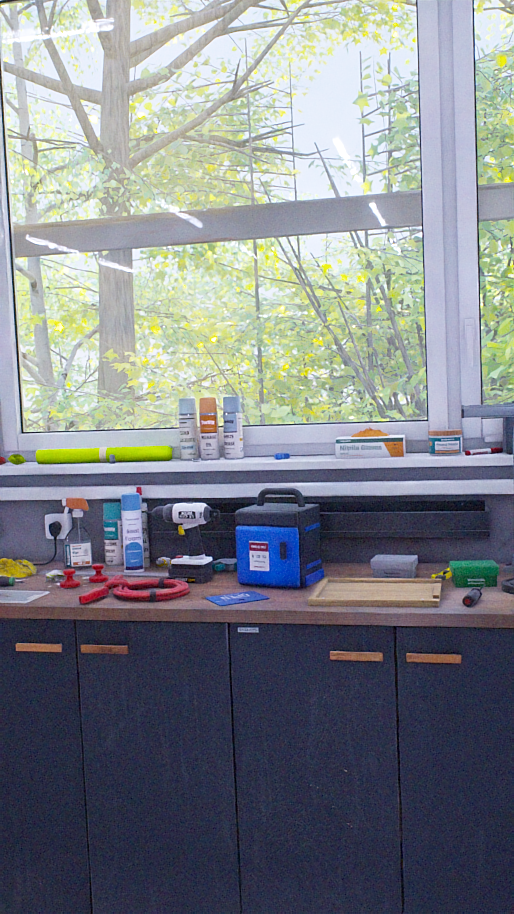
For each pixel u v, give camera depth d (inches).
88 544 118.80
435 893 92.46
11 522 126.52
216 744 96.39
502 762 89.79
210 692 96.03
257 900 96.87
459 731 90.48
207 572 107.83
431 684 90.70
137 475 121.75
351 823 93.81
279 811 95.45
